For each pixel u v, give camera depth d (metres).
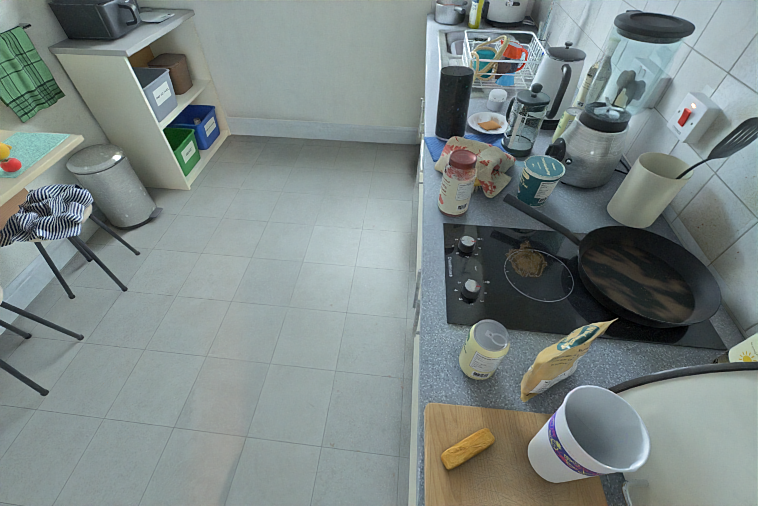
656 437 0.475
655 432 0.478
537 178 0.849
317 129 2.818
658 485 0.455
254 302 1.802
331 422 1.410
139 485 1.270
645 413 0.497
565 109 1.157
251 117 2.823
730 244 0.713
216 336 1.672
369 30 2.261
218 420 1.418
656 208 0.817
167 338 1.667
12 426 1.407
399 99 2.574
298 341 1.652
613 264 0.776
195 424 1.408
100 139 2.160
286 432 1.386
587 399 0.437
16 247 1.735
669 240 0.771
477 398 0.592
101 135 2.164
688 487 0.427
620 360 0.636
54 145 1.434
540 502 0.477
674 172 0.825
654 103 0.970
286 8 2.223
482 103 1.329
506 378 0.615
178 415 1.432
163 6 2.296
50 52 1.821
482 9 1.949
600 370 0.624
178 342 1.652
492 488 0.488
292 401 1.467
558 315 0.695
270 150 2.771
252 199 2.363
